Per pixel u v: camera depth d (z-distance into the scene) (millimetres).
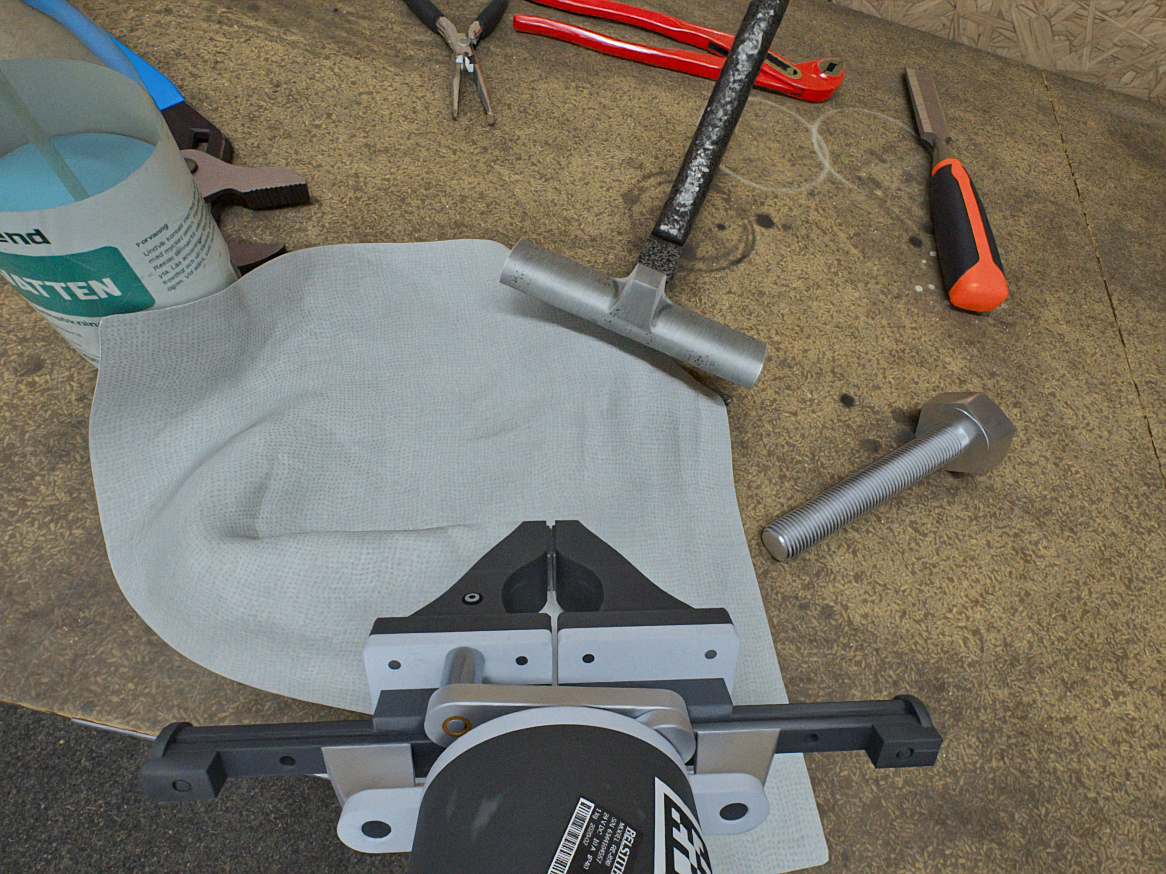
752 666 243
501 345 281
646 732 113
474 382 277
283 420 242
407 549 203
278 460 232
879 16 516
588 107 389
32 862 832
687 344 252
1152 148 490
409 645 132
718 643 137
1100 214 434
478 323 287
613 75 409
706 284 336
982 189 423
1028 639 272
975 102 475
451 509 246
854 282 358
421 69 378
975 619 272
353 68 367
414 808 115
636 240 343
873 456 303
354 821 115
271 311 257
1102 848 236
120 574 218
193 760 126
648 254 276
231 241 295
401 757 128
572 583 186
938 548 285
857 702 142
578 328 273
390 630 136
